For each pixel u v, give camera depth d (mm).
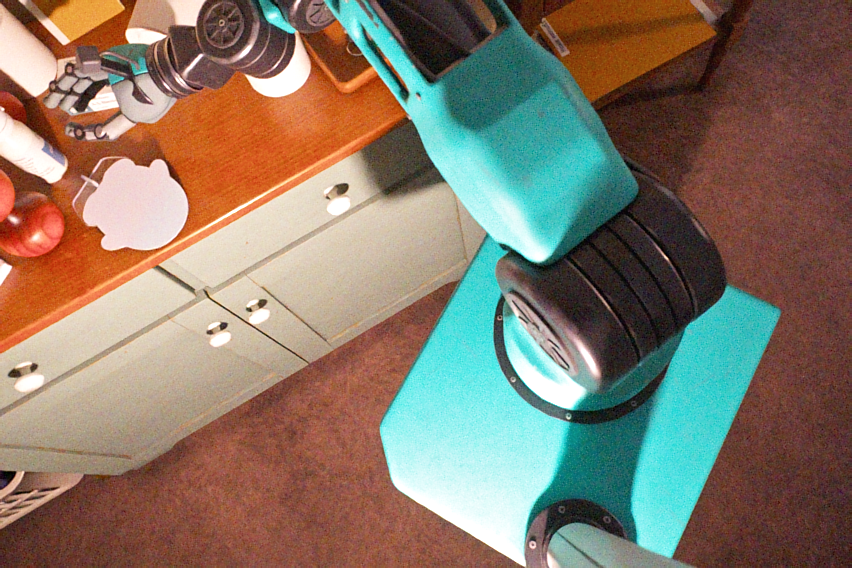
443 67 432
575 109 423
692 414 619
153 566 1501
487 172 418
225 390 1395
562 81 421
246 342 1216
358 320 1459
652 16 1457
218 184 830
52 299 807
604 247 437
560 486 612
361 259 1191
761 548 1397
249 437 1562
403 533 1471
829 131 1642
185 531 1516
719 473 1445
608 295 429
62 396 1021
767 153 1641
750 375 625
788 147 1640
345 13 446
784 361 1499
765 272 1559
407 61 418
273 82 828
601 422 623
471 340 658
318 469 1527
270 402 1581
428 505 620
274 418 1570
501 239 470
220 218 818
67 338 901
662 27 1447
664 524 595
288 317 1219
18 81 861
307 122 843
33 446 1138
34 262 823
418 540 1464
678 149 1665
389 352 1588
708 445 610
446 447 631
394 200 1045
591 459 616
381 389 1565
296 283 1135
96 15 903
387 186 1008
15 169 864
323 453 1536
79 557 1521
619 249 435
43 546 1536
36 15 856
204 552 1499
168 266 905
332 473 1522
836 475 1423
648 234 441
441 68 433
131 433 1324
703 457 608
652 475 608
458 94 417
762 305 641
